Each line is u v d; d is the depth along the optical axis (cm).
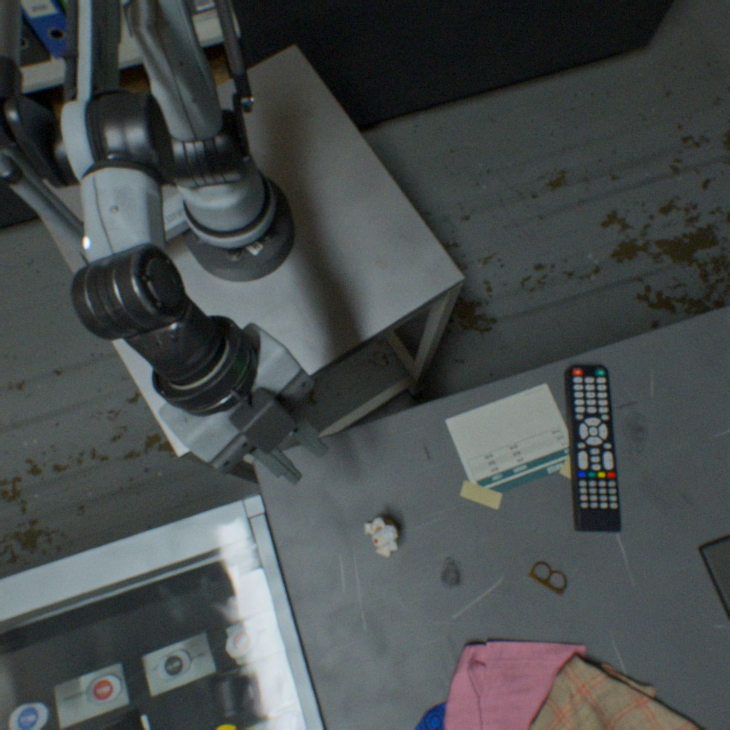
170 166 39.0
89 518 160.5
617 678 64.4
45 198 63.3
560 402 72.4
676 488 70.1
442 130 189.5
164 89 60.0
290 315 87.8
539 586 67.4
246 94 68.8
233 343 40.4
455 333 173.9
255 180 75.0
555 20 163.0
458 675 63.9
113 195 34.8
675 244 181.1
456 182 185.3
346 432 71.2
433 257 90.2
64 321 173.4
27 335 172.3
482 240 180.8
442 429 71.4
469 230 181.6
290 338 86.9
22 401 167.8
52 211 64.9
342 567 67.6
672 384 73.0
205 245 85.3
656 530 69.0
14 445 164.9
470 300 176.3
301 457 70.5
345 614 66.5
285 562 67.7
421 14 145.8
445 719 63.0
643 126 190.6
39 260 177.8
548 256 179.8
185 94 60.4
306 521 68.8
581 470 68.4
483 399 72.4
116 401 168.1
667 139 189.6
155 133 36.4
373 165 93.7
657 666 65.6
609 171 186.7
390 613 66.5
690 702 64.8
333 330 87.3
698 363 73.7
